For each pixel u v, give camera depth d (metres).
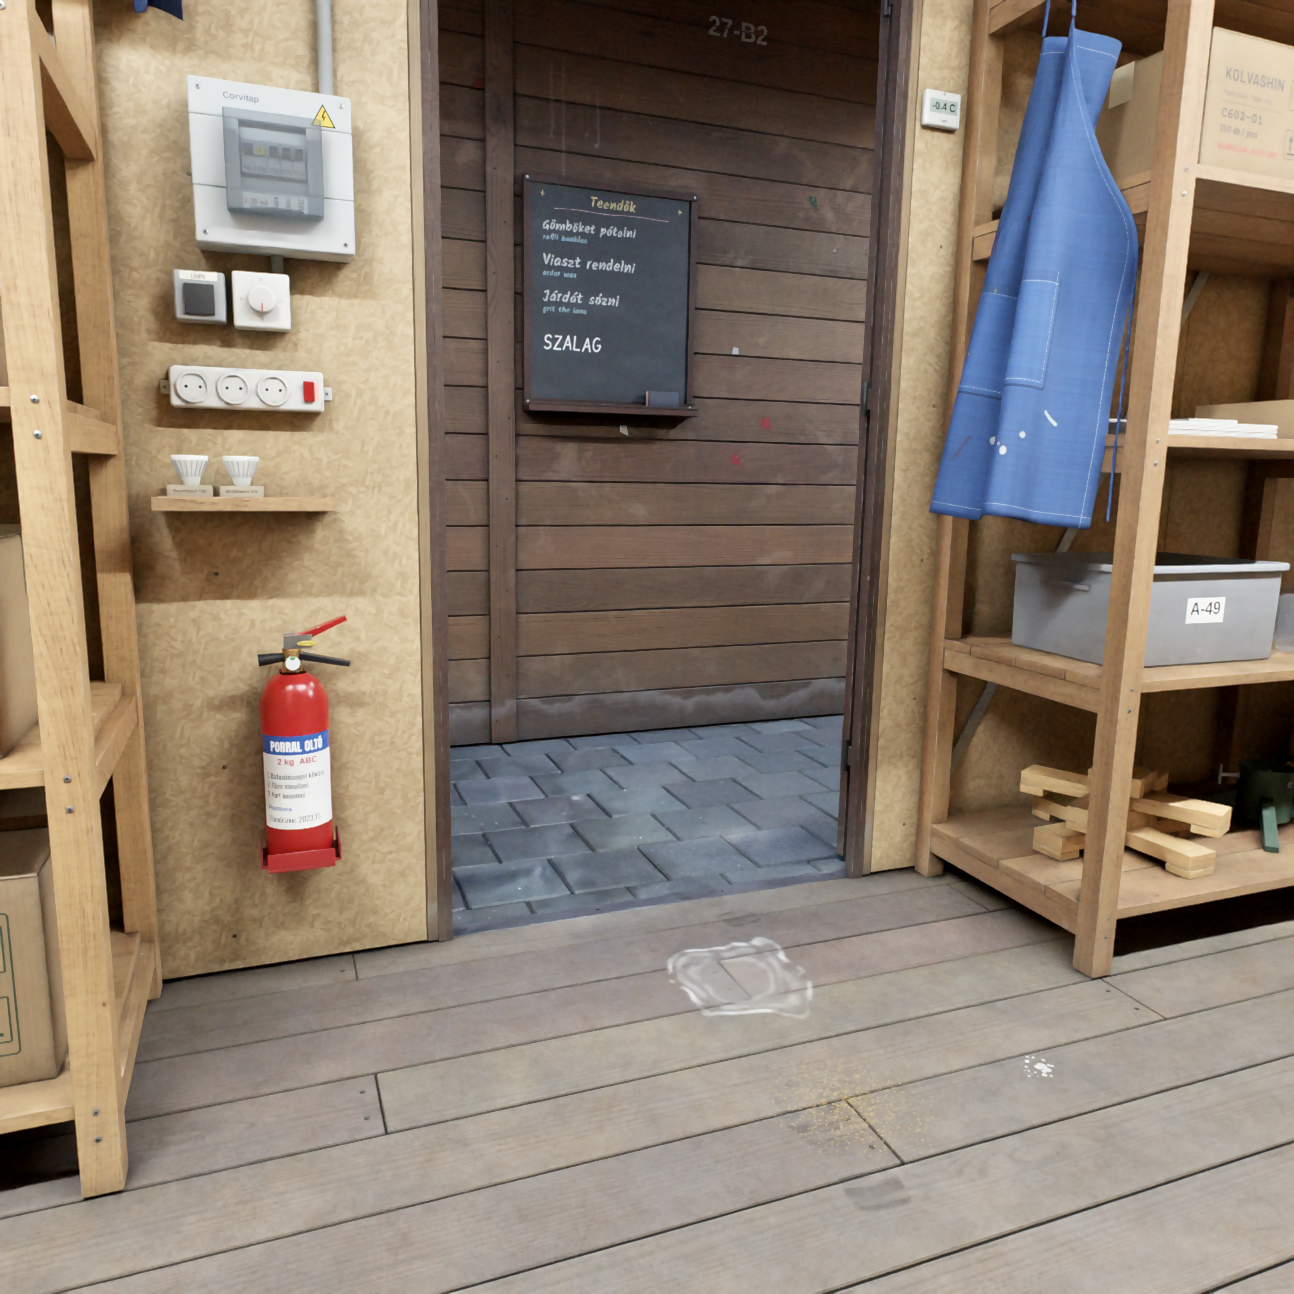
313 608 1.598
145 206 1.422
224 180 1.391
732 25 2.950
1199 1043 1.493
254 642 1.574
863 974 1.685
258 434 1.526
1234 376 2.236
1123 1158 1.237
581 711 3.142
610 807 2.501
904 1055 1.450
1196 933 1.858
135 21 1.381
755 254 3.099
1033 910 1.808
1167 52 1.461
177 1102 1.314
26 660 1.192
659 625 3.191
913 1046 1.473
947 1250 1.085
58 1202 1.133
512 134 2.765
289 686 1.506
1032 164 1.632
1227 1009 1.591
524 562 2.994
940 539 2.002
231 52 1.429
